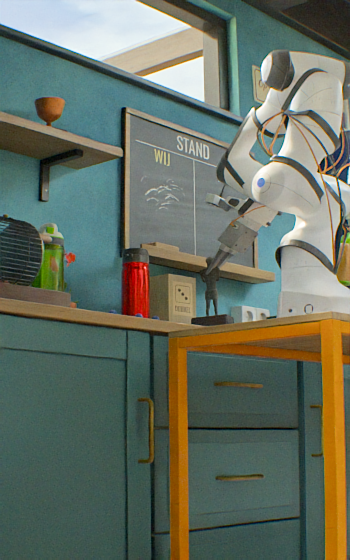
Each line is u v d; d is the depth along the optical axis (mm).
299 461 2273
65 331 1749
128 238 2565
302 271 1886
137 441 1842
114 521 1767
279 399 2224
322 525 2288
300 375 2317
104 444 1783
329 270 1899
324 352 1629
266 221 2419
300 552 2220
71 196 2456
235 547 2017
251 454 2110
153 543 1841
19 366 1660
